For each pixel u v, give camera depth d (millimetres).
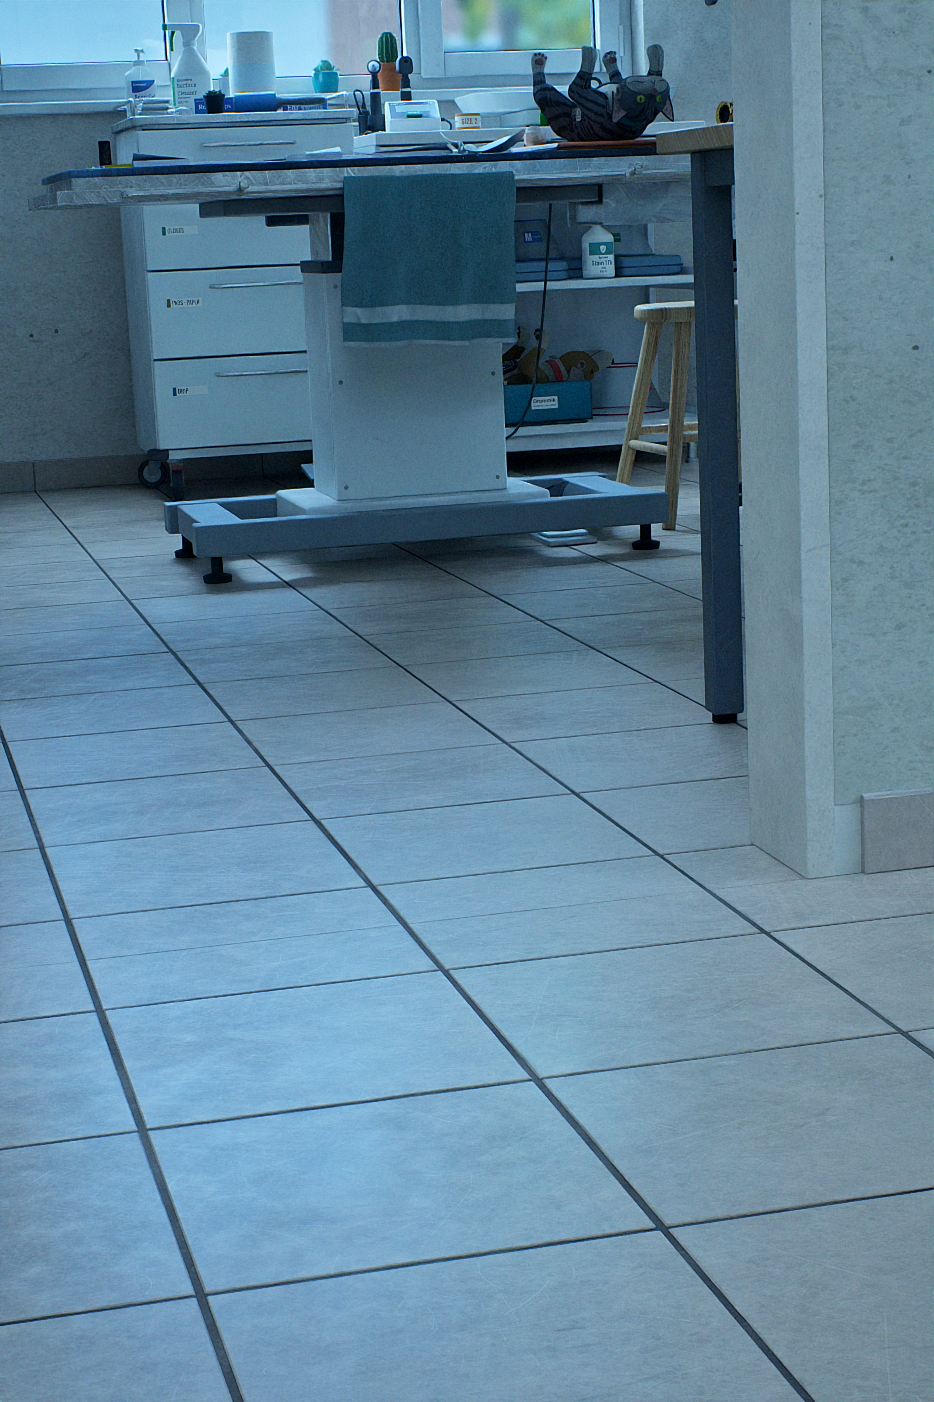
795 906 2323
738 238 2439
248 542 4613
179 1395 1402
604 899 2376
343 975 2173
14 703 3516
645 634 3855
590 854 2545
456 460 4802
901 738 2415
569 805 2761
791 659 2401
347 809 2789
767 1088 1847
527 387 6318
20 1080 1939
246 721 3314
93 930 2348
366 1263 1569
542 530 4750
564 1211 1636
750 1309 1479
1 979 2206
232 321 5993
